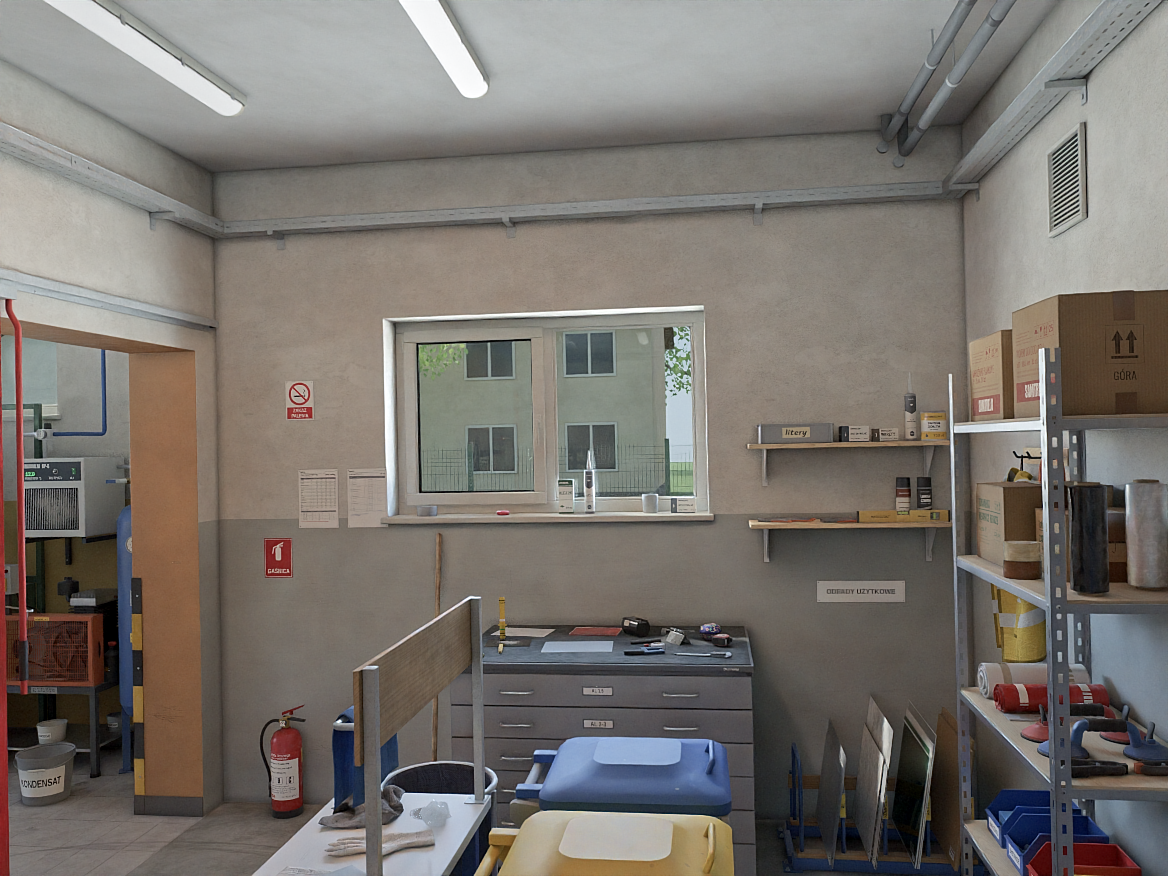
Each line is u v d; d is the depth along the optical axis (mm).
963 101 4098
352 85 3770
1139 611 2192
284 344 4854
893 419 4439
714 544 4550
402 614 4761
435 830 2426
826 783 4182
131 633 5250
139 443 4746
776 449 4512
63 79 3648
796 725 4493
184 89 3544
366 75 3672
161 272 4432
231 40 3334
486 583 4703
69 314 3787
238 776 4877
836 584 4469
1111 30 2603
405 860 2253
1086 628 3041
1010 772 3874
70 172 3707
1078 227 3038
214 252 4910
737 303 4541
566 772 2553
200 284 4770
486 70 3648
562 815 2256
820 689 4478
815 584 4484
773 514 4513
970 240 4287
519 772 3841
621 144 4588
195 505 4703
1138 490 2328
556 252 4663
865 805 4092
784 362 4509
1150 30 2519
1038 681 2903
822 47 3501
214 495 4858
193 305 4701
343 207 4815
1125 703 2767
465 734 3873
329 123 4204
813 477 4488
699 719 3743
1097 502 2249
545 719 3828
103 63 3507
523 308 4684
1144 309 2276
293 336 4848
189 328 4660
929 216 4422
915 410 4343
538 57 3536
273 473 4859
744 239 4538
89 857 4242
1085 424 2210
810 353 4493
